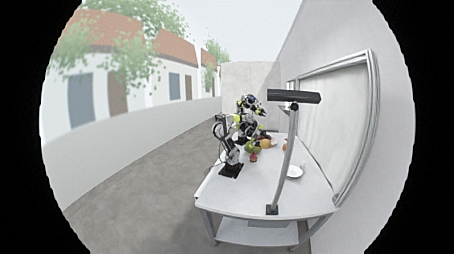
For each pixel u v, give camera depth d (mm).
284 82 2791
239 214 430
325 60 761
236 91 3851
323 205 354
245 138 1206
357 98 311
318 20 621
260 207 455
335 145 503
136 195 1120
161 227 772
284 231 596
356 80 298
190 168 1948
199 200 511
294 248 463
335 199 331
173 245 595
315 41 851
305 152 908
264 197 516
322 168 621
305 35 1054
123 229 522
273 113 3697
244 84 3724
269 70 3394
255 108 987
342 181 357
